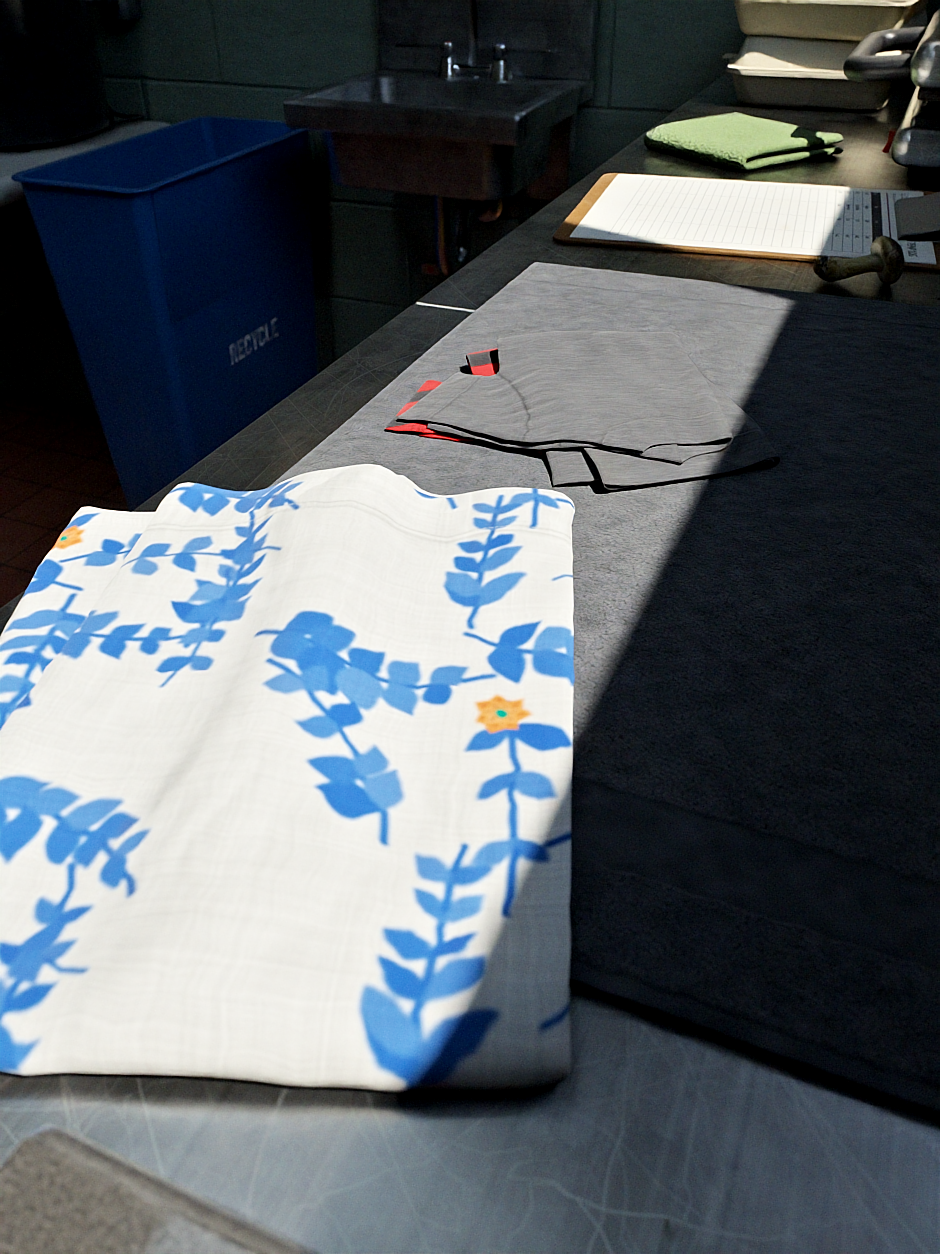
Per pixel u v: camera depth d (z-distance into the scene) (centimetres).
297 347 213.9
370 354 63.4
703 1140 24.0
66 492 236.0
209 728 32.5
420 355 63.2
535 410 52.5
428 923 27.3
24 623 38.6
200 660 36.7
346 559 39.4
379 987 25.4
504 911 27.5
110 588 40.8
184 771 31.2
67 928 27.6
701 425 50.6
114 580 41.4
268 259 194.8
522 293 70.9
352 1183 23.3
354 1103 24.8
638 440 49.3
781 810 31.7
